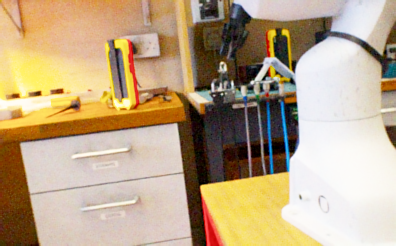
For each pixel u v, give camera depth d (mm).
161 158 933
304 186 520
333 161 471
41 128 882
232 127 915
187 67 1273
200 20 1204
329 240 444
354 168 452
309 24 1566
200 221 1636
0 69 1447
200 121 1484
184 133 1570
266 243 472
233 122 913
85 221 934
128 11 1472
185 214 962
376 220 419
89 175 918
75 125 891
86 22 1459
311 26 1568
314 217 505
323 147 488
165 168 938
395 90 1006
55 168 906
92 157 912
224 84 896
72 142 901
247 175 1630
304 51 1580
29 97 1334
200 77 1544
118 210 940
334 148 479
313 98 494
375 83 481
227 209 593
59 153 902
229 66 1551
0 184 1511
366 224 421
